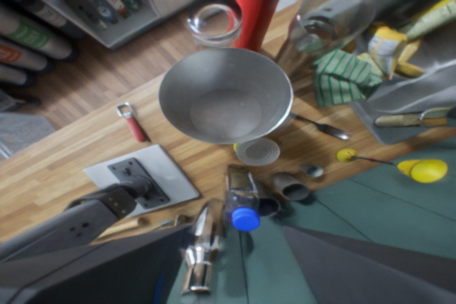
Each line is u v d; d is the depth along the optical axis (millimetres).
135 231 411
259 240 300
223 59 197
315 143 349
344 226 248
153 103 340
